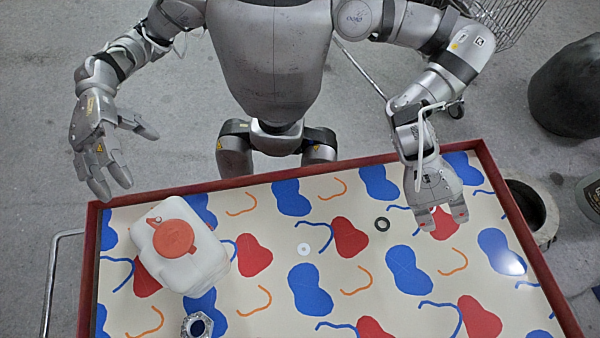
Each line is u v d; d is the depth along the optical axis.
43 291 1.400
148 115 1.793
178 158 1.685
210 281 0.558
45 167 1.646
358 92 1.894
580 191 1.611
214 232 0.673
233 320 0.604
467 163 0.755
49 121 1.762
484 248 0.672
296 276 0.640
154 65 1.945
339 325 0.604
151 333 0.592
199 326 0.598
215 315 0.607
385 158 0.741
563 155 1.745
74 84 1.871
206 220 0.684
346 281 0.638
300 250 0.659
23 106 1.799
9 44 1.987
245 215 0.690
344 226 0.685
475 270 0.653
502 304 0.627
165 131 1.752
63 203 1.568
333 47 2.040
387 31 0.548
